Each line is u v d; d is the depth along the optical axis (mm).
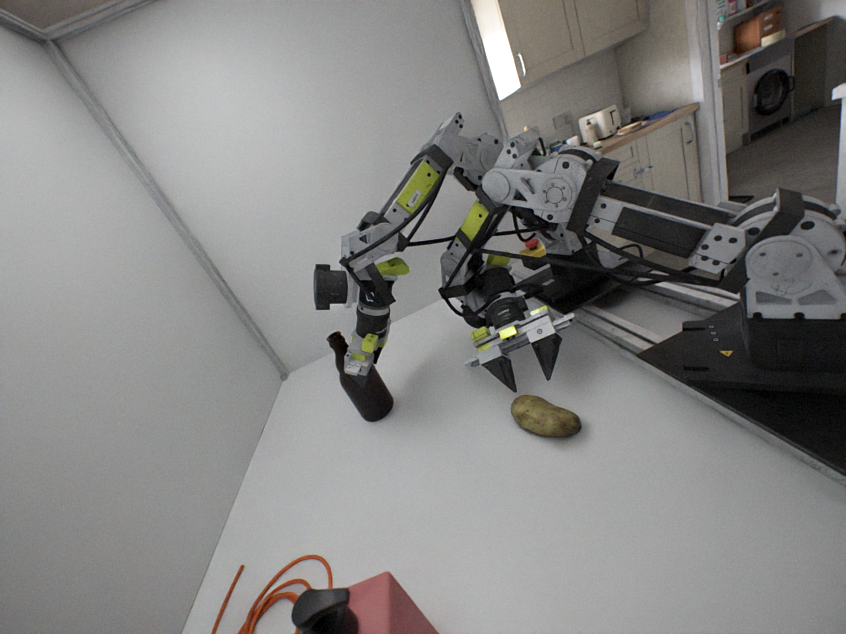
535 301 824
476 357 583
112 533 425
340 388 858
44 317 468
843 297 307
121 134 810
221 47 797
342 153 921
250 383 878
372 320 574
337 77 864
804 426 320
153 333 643
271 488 627
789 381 353
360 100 890
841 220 297
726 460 363
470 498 446
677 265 2246
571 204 415
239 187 896
